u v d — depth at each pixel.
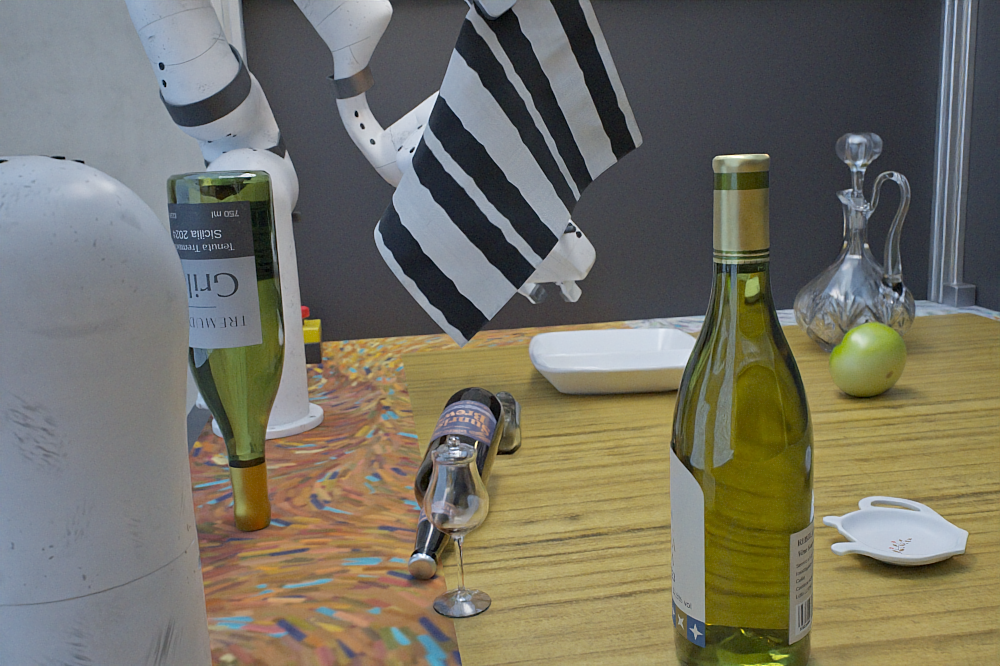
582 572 0.690
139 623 0.363
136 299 0.340
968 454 0.899
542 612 0.635
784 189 1.603
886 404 1.069
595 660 0.574
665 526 0.764
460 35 0.492
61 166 0.337
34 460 0.333
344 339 1.546
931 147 1.626
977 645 0.573
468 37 0.488
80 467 0.340
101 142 2.211
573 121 0.517
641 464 0.910
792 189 1.605
